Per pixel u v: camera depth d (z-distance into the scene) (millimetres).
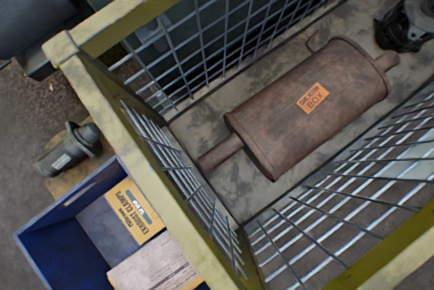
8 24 423
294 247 691
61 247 573
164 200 197
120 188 623
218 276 191
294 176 603
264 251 691
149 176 199
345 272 214
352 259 685
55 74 752
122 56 756
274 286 680
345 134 613
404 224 218
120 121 205
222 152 532
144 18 235
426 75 627
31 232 526
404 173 324
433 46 636
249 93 626
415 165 327
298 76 523
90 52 229
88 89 208
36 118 738
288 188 600
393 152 716
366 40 639
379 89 509
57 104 742
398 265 190
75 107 740
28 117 738
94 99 207
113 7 215
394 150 717
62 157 605
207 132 617
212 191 572
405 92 623
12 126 736
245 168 607
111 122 204
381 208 699
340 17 646
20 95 746
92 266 621
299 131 494
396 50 612
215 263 192
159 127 536
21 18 428
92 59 240
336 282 210
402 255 191
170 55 511
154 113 474
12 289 684
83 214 700
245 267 348
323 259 686
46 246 536
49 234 568
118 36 234
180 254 599
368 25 643
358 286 190
